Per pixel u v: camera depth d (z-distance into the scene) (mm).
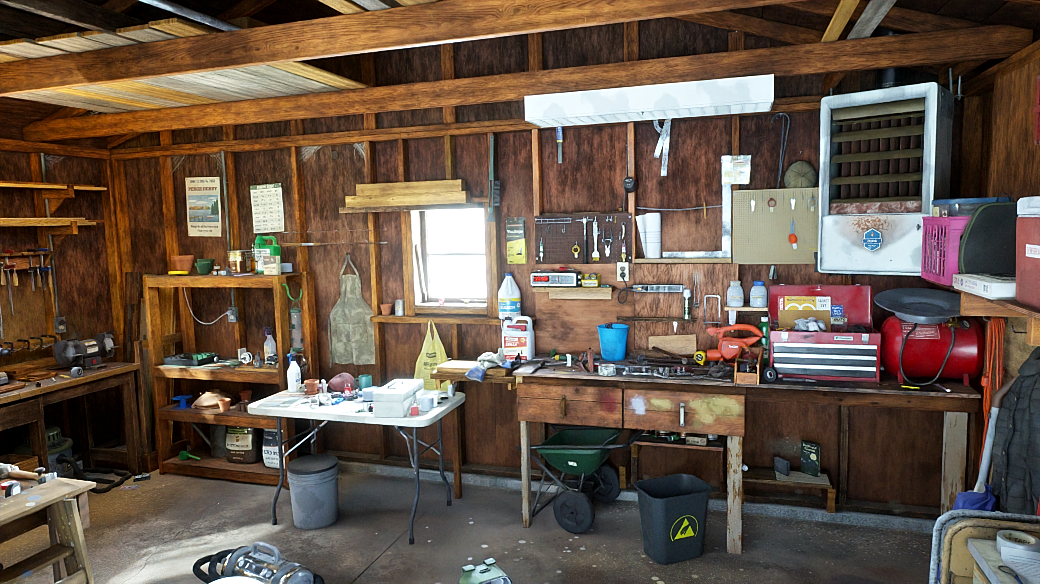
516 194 4397
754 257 3976
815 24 3625
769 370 3427
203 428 5434
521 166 4366
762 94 3146
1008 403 2555
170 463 4875
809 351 3453
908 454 3827
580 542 3713
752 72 3214
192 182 5208
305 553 3673
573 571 3409
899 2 2979
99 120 4512
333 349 4939
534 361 4028
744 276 4005
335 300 4916
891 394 3225
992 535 2010
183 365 4797
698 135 4003
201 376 4700
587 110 3410
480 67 4383
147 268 5442
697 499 3443
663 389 3567
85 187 4856
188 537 3901
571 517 3830
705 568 3404
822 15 3448
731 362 3892
